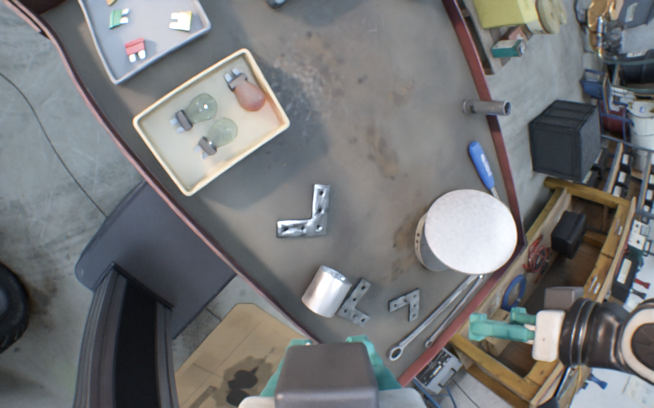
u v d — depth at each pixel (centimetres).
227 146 28.6
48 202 78.1
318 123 32.7
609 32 190.3
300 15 28.5
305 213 34.8
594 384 130.8
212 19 24.8
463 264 37.9
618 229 148.5
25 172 69.5
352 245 39.2
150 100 24.3
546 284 218.6
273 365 140.4
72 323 89.8
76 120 78.0
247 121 28.8
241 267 33.0
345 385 8.4
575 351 19.8
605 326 17.5
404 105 37.4
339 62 31.9
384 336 47.2
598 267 144.4
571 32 212.9
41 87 65.3
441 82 39.3
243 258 32.6
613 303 19.8
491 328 27.8
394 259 43.5
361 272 41.1
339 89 32.7
